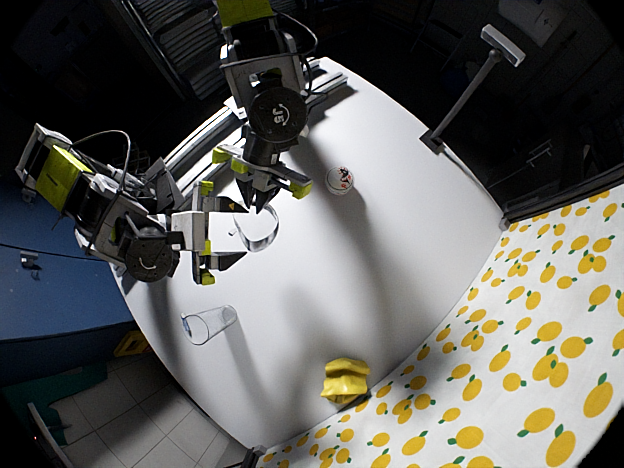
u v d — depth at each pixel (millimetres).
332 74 602
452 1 939
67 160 130
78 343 304
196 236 166
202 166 496
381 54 1590
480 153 1350
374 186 516
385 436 237
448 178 518
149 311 460
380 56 1582
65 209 138
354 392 362
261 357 439
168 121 1479
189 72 1104
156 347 438
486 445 98
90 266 489
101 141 1518
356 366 398
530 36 619
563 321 136
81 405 241
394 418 269
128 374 588
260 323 456
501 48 178
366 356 435
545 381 102
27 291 170
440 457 130
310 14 1162
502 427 104
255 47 174
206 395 411
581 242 170
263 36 170
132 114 1554
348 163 530
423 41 1373
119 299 547
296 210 508
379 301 461
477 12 788
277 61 177
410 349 433
